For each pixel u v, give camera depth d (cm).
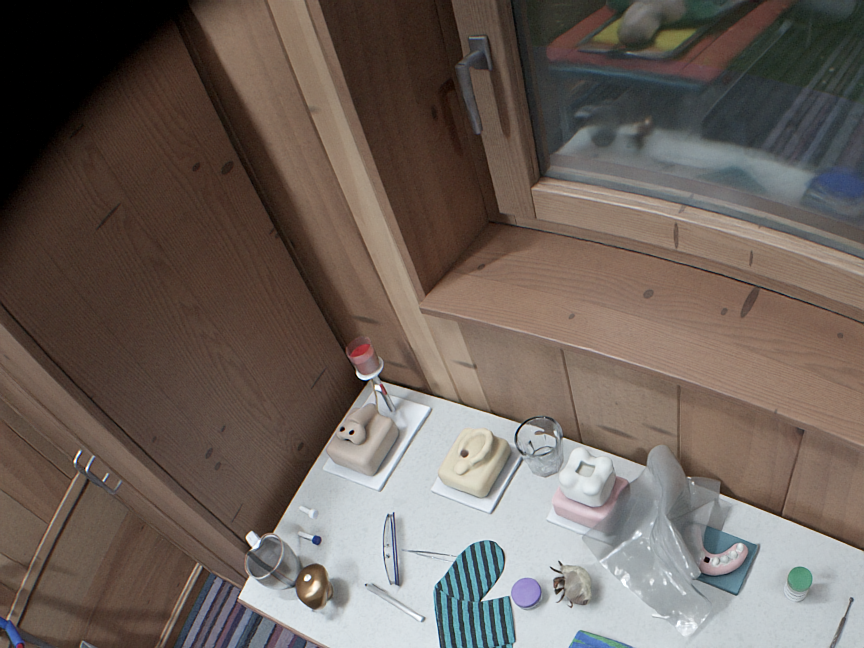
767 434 107.7
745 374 99.3
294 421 123.4
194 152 67.3
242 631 213.3
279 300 103.4
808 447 106.2
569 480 111.9
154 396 85.9
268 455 120.2
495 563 122.1
